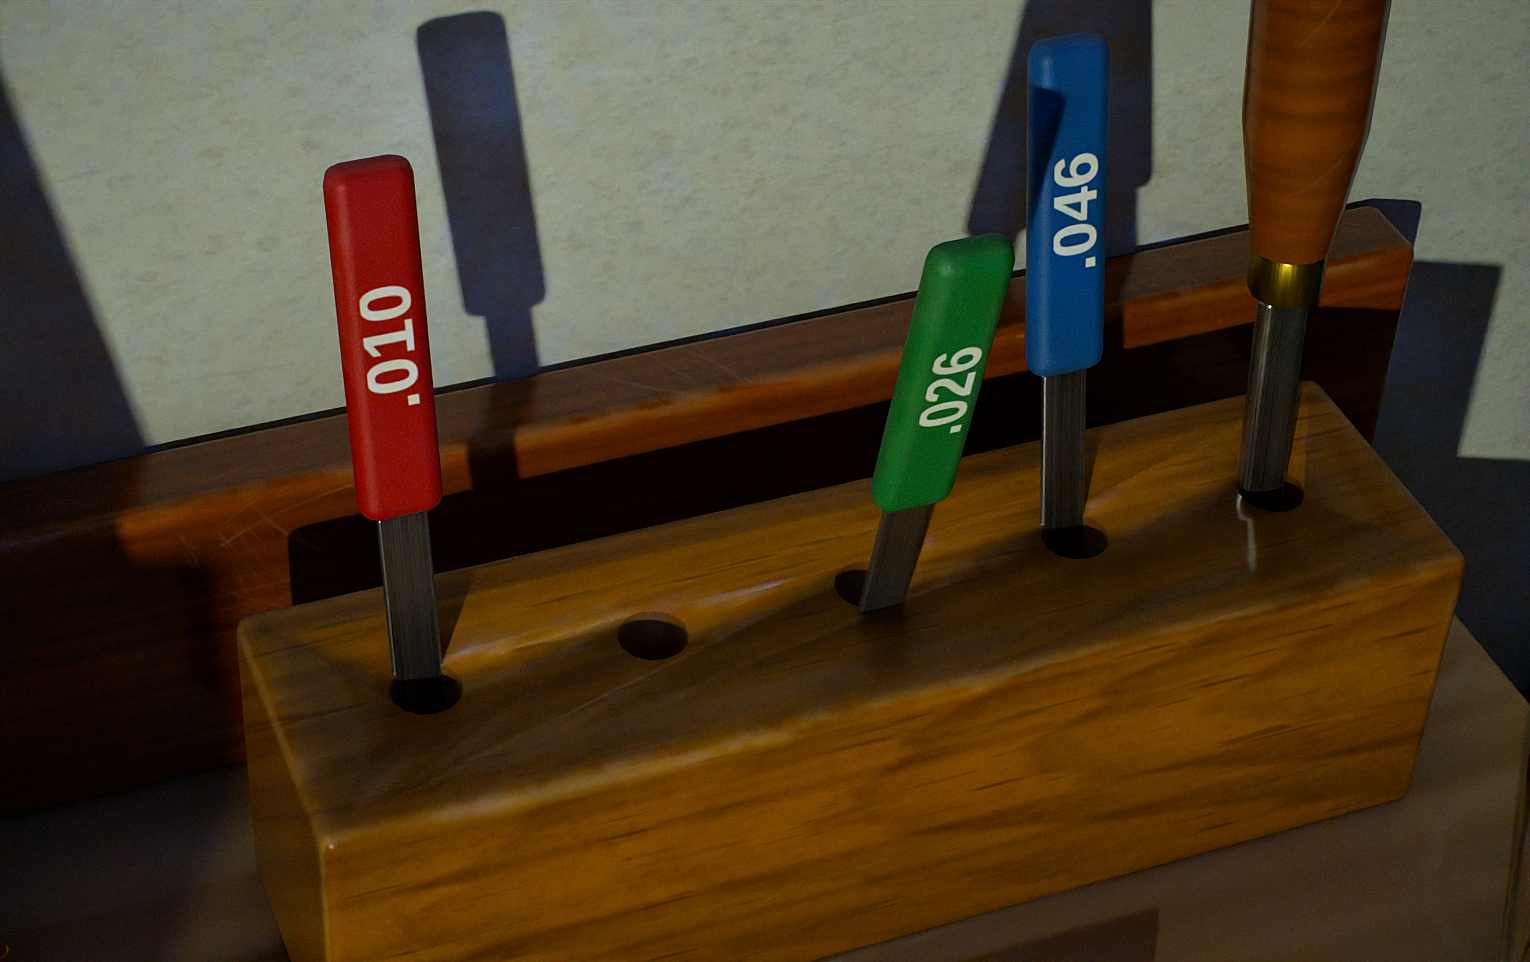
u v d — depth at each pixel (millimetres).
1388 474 592
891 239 613
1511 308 698
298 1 527
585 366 598
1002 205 618
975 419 624
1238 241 642
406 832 509
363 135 549
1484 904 594
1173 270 633
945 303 486
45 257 539
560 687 535
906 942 579
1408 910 592
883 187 603
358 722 525
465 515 587
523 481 587
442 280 576
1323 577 568
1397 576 570
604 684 536
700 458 601
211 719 594
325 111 543
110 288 548
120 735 587
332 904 513
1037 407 629
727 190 589
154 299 553
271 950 570
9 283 540
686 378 596
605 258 588
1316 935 586
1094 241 548
